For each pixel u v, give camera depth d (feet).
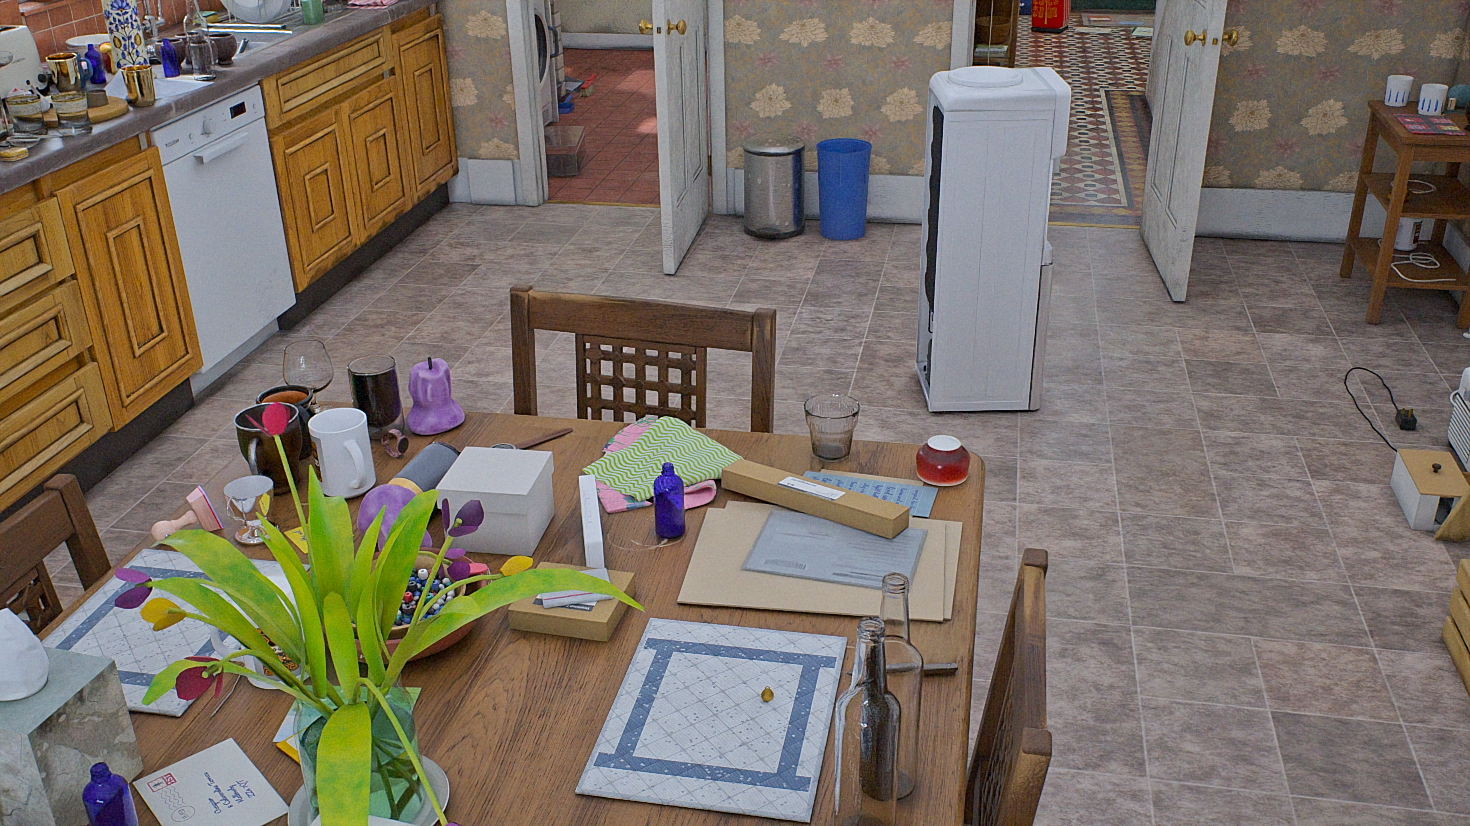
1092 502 11.573
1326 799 8.303
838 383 13.805
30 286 10.854
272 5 15.752
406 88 17.337
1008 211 12.221
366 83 16.596
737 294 16.083
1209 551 10.848
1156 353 14.345
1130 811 8.238
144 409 12.444
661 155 16.026
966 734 5.170
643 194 19.728
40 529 6.090
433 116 18.286
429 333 15.164
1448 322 14.966
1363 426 12.758
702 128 18.006
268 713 5.336
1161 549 10.886
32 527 6.043
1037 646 5.006
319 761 3.984
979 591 10.393
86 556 6.369
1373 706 9.089
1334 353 14.269
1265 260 16.825
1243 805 8.269
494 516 6.274
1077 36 29.633
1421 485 11.043
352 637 4.378
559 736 5.183
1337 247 17.207
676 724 5.214
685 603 5.977
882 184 18.167
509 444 7.280
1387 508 11.403
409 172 17.661
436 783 4.906
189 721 5.304
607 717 5.258
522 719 5.282
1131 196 19.257
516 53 18.361
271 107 14.227
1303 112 16.809
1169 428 12.786
